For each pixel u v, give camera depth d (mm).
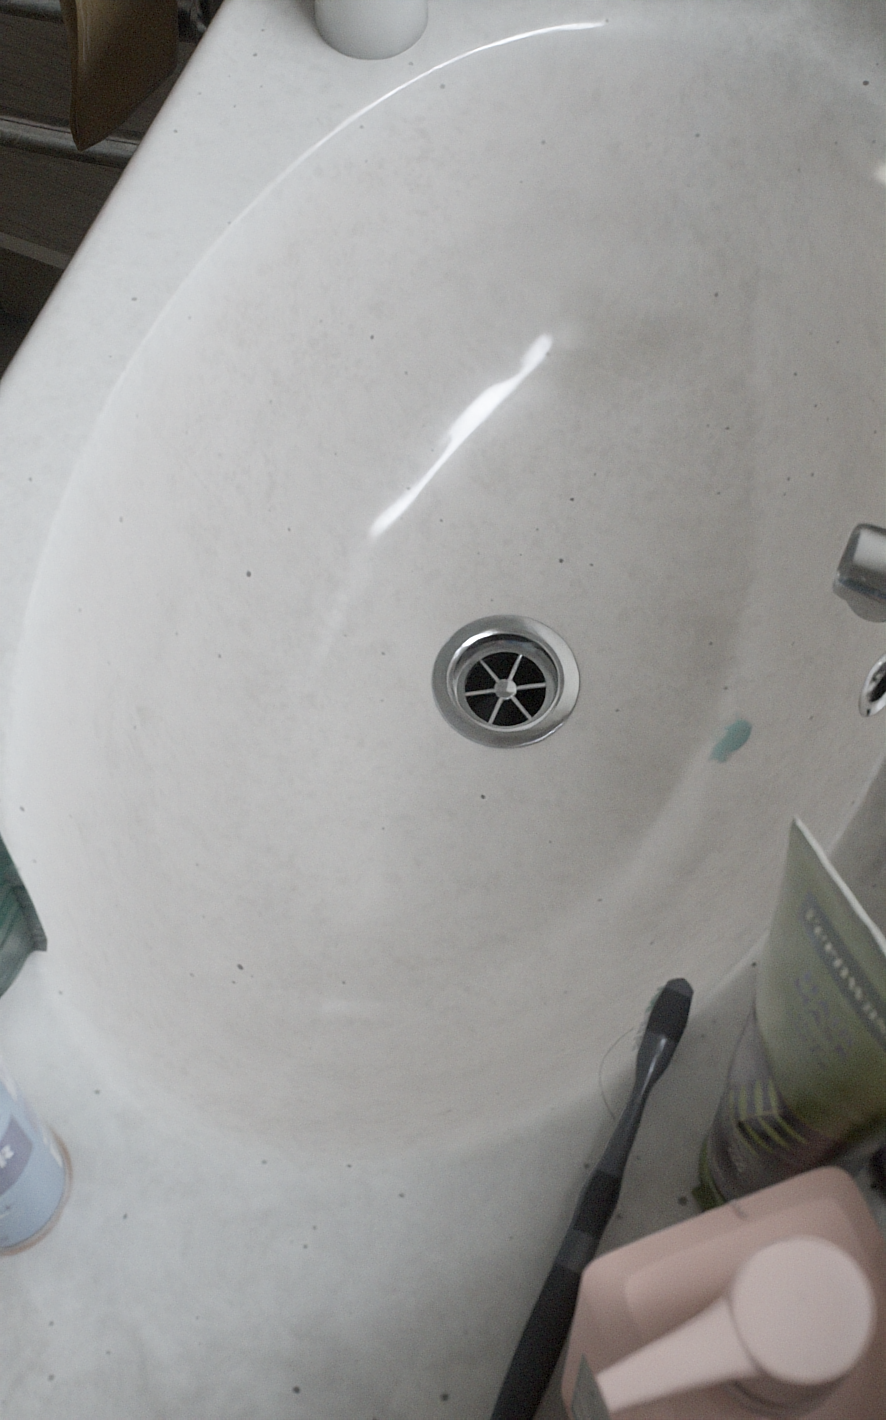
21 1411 715
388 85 933
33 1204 712
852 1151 619
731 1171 695
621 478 999
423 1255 735
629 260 997
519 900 917
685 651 964
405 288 975
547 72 954
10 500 852
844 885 547
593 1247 724
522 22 946
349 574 975
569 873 921
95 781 852
